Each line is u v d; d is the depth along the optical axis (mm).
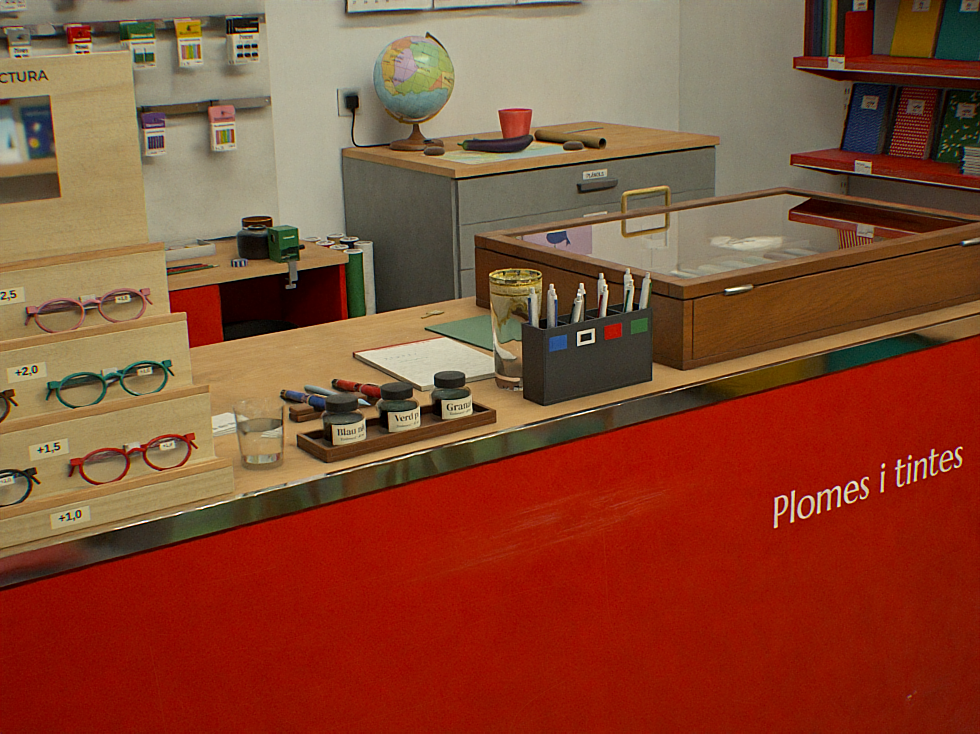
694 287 1934
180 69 4162
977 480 2299
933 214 2387
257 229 4073
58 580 1445
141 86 4107
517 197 4149
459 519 1719
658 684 1978
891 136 4423
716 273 1990
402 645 1711
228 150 4300
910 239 2179
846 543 2145
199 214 4290
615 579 1888
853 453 2110
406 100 4322
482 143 4277
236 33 4120
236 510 1537
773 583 2070
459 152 4337
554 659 1856
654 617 1945
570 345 1822
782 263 2040
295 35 4363
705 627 2007
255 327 4403
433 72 4302
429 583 1714
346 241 4403
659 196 4456
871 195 4617
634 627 1927
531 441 1749
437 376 1747
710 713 2052
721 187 5180
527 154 4251
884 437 2143
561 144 4453
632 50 5111
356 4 4401
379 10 4465
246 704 1604
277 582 1593
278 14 4317
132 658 1511
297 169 4463
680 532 1939
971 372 2230
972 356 2223
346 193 4542
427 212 4161
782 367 1975
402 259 4327
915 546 2243
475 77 4761
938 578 2295
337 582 1638
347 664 1671
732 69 5029
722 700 2061
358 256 4227
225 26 4212
